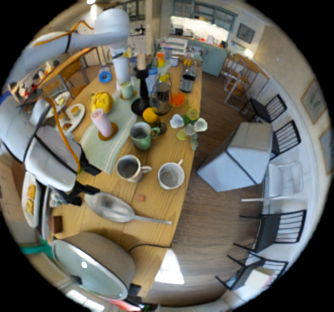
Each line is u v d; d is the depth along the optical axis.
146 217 0.355
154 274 0.243
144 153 0.456
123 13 0.077
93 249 0.182
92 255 0.152
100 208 0.288
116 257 0.206
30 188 0.246
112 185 0.396
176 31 1.435
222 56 1.610
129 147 0.464
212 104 1.679
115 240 0.305
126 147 0.463
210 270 0.667
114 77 0.713
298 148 0.547
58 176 0.114
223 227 0.930
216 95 1.813
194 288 0.519
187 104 0.586
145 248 0.301
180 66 0.824
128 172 0.413
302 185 0.348
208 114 1.566
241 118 1.614
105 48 1.840
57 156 0.119
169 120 0.530
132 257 0.278
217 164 0.788
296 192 0.416
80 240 0.192
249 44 1.052
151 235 0.327
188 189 1.117
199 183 1.146
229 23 0.767
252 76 1.639
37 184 0.259
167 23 1.360
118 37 0.132
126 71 0.537
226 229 0.916
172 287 0.557
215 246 0.831
